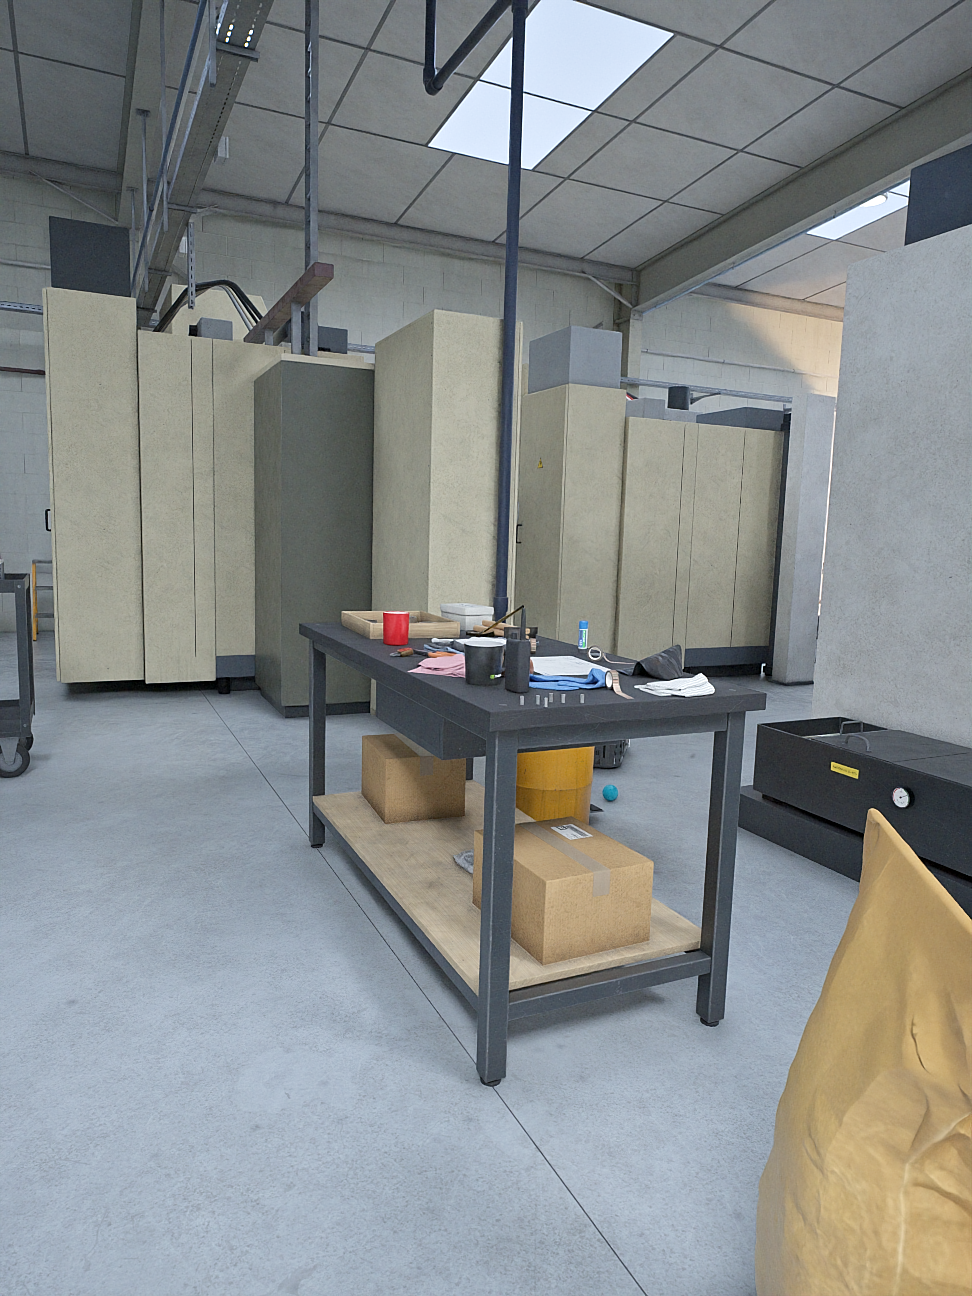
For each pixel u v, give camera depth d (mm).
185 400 5619
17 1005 2096
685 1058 1964
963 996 833
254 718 5263
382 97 7187
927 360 3266
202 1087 1813
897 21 6276
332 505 5209
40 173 8155
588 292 11195
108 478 5534
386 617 2585
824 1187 947
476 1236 1451
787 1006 2195
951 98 7077
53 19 6196
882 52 6635
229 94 3896
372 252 9959
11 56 6615
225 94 3897
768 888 2933
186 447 5659
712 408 12262
